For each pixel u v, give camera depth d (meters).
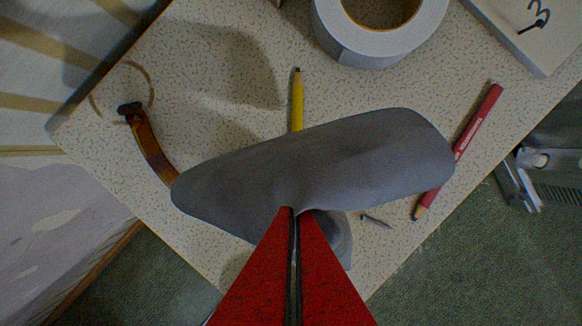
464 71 0.327
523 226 1.189
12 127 0.311
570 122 0.809
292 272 0.336
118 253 1.179
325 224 0.162
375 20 0.324
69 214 0.580
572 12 0.313
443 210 0.334
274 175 0.136
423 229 0.335
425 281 1.197
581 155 0.835
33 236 0.531
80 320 1.196
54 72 0.301
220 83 0.326
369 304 1.200
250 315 0.070
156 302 1.195
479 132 0.330
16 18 0.234
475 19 0.325
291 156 0.143
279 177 0.132
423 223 0.335
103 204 0.687
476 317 1.205
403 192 0.166
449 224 1.187
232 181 0.153
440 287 1.199
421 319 1.204
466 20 0.325
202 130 0.328
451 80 0.327
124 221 0.949
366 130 0.171
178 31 0.323
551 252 1.195
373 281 0.338
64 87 0.326
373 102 0.328
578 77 0.328
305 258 0.090
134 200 0.332
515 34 0.313
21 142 0.337
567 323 1.208
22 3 0.230
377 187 0.143
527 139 0.995
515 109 0.329
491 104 0.323
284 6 0.323
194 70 0.325
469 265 1.195
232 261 0.335
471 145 0.331
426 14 0.277
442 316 1.204
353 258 0.336
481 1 0.311
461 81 0.328
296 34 0.324
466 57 0.326
